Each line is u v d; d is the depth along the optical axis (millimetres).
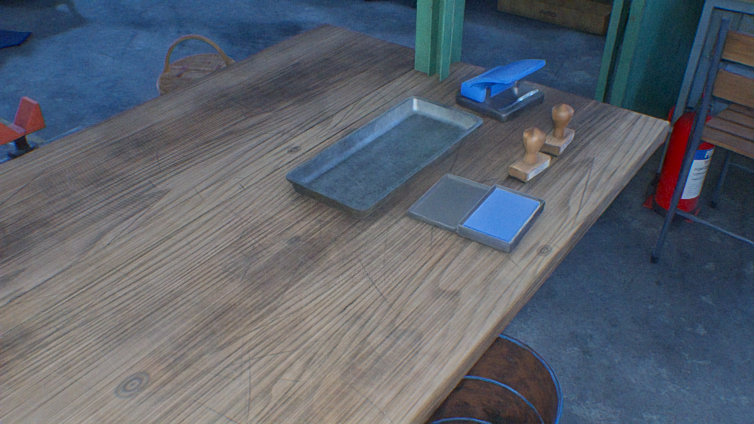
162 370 694
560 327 2123
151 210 915
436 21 1198
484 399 1617
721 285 2284
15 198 936
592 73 3618
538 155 995
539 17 4222
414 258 838
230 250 848
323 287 795
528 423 1554
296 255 841
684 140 2404
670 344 2069
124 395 668
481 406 1633
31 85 3462
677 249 2435
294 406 659
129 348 717
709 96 2047
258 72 1266
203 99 1177
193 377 687
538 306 2197
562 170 1001
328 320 752
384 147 1045
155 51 3817
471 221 876
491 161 1020
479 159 1024
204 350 716
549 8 4157
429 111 1124
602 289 2264
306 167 965
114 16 4245
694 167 2439
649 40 2434
